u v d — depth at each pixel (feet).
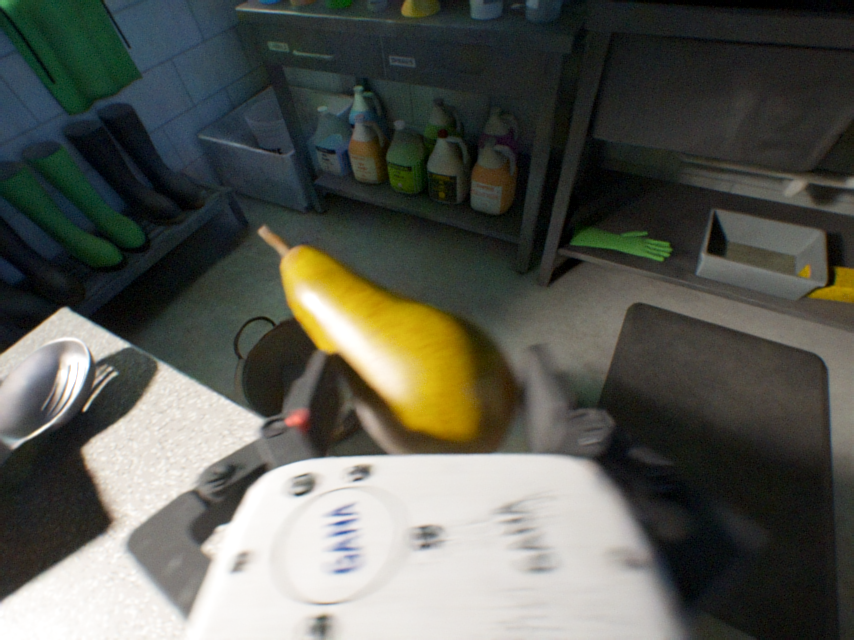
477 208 5.264
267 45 4.617
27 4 4.285
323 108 5.613
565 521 0.304
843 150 4.388
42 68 4.516
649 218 4.935
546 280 5.122
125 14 5.214
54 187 4.926
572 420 0.434
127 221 5.258
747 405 3.999
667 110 3.283
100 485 1.073
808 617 2.995
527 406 0.557
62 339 1.238
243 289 5.681
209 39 6.233
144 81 5.653
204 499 0.402
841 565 3.199
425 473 0.350
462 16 3.603
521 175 5.733
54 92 4.766
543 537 0.291
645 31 2.880
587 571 0.270
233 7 6.392
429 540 0.288
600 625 0.242
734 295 4.135
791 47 2.680
